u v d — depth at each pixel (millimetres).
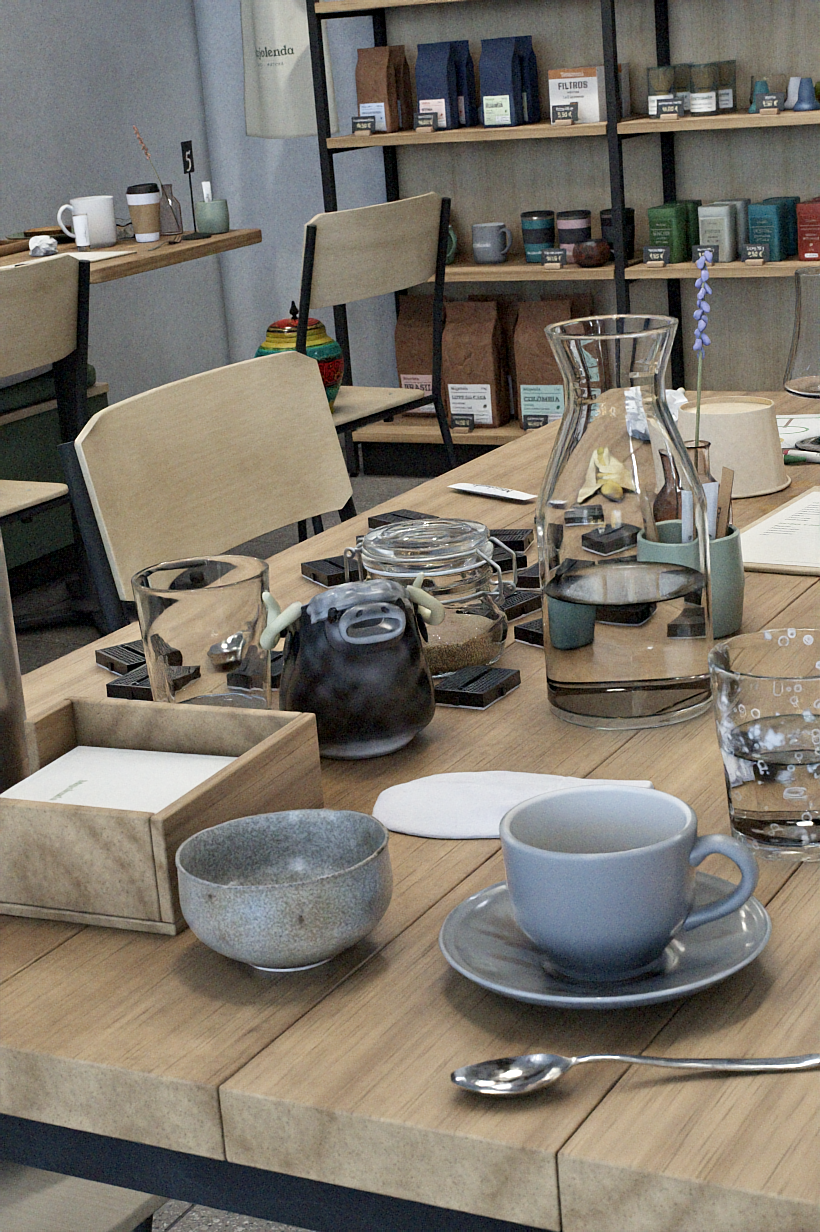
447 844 1026
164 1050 841
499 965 865
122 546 1834
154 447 1926
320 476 2132
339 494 2150
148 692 1279
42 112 5201
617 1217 738
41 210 5219
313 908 871
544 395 5240
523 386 5259
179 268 5748
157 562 1893
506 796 1058
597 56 5233
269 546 4829
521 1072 795
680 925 851
